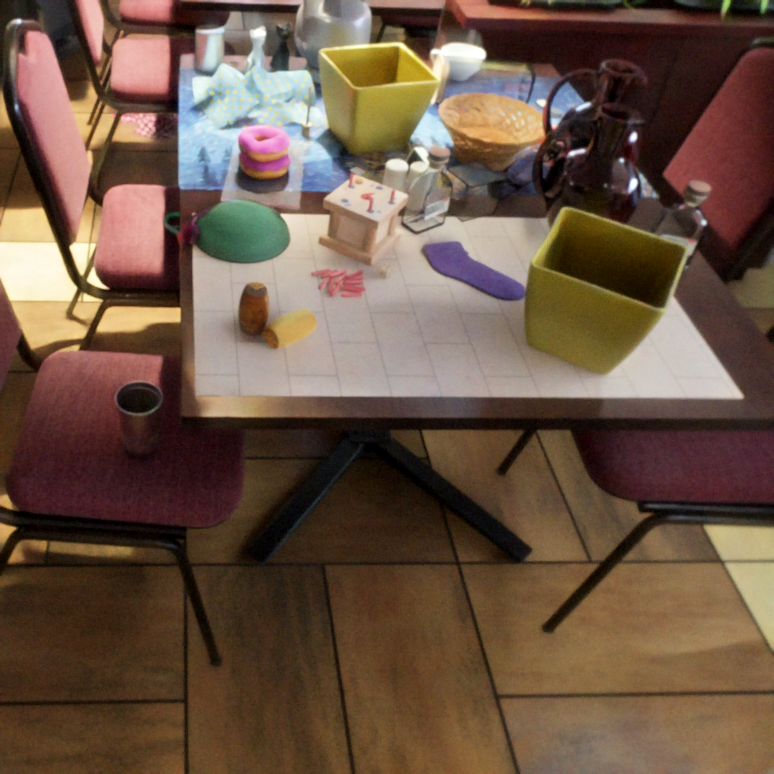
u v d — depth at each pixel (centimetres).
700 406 126.3
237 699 166.5
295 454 214.8
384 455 210.0
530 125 192.7
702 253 267.5
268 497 204.2
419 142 184.7
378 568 190.4
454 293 144.5
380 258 151.4
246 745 159.9
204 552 191.7
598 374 130.6
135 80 267.7
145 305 195.9
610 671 174.1
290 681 169.7
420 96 171.2
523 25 215.3
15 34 173.8
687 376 131.1
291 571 188.9
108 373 165.9
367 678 170.8
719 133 207.9
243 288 143.2
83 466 148.3
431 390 126.4
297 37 200.2
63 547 191.2
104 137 334.7
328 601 183.9
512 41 221.0
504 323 139.0
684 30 217.6
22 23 179.5
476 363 131.4
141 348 242.4
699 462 155.2
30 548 190.6
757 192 194.6
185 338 133.1
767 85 196.3
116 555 190.2
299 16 198.0
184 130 184.4
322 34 194.2
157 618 178.9
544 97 204.4
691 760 161.2
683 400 127.2
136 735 160.4
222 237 148.8
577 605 173.0
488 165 175.7
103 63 386.8
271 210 154.4
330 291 142.7
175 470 148.4
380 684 170.0
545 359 132.7
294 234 156.0
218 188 167.0
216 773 155.9
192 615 179.8
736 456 156.4
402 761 158.9
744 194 198.0
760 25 217.5
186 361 129.1
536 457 217.3
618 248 134.0
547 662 175.0
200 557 190.7
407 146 183.1
